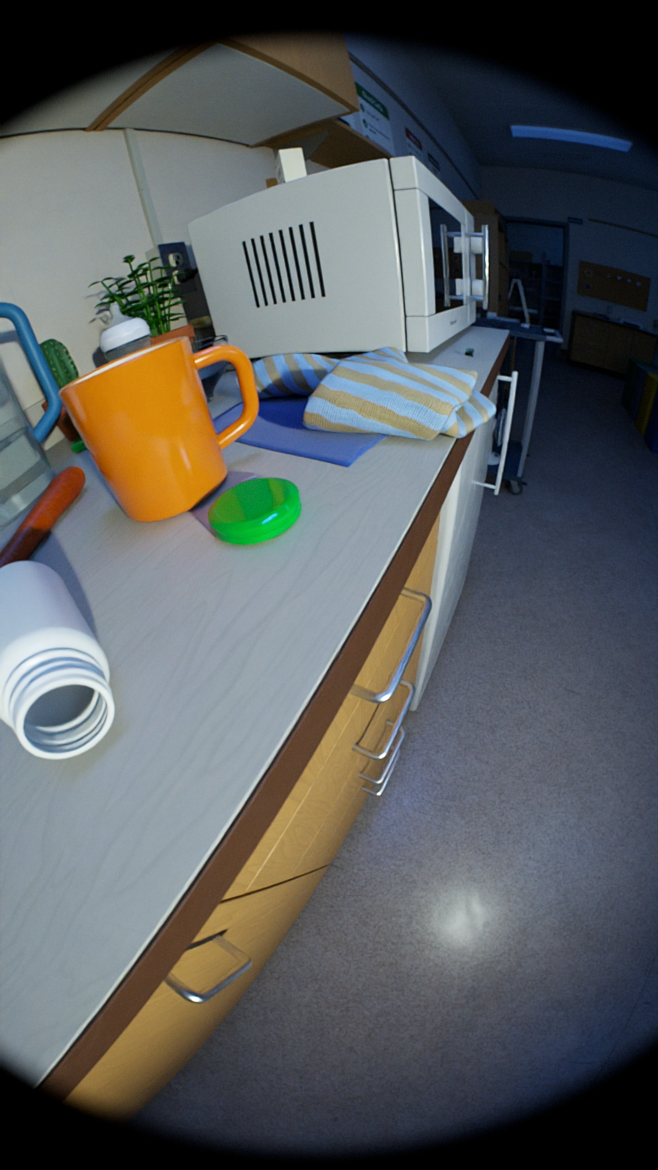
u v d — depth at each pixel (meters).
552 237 3.455
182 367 0.151
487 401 0.246
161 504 0.188
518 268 4.335
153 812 0.091
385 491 0.182
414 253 0.266
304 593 0.142
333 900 0.667
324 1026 0.429
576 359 3.294
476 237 0.406
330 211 0.257
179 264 0.455
